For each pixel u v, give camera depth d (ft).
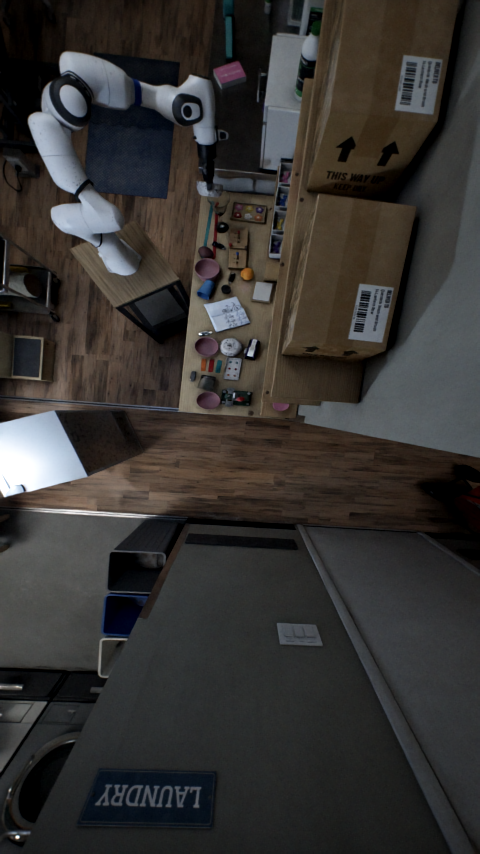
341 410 2.473
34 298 6.731
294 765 2.498
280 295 3.017
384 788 2.386
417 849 2.058
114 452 6.036
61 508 7.699
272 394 2.076
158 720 2.774
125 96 2.902
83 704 7.264
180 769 2.413
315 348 1.760
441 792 2.366
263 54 4.125
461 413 1.117
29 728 6.650
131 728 2.689
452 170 1.365
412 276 1.602
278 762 2.511
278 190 4.009
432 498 7.972
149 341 7.328
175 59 6.703
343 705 3.051
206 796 2.250
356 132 1.520
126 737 2.614
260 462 7.729
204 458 7.674
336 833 2.108
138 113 6.766
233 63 4.060
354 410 2.186
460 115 1.358
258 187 4.555
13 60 6.336
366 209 1.565
